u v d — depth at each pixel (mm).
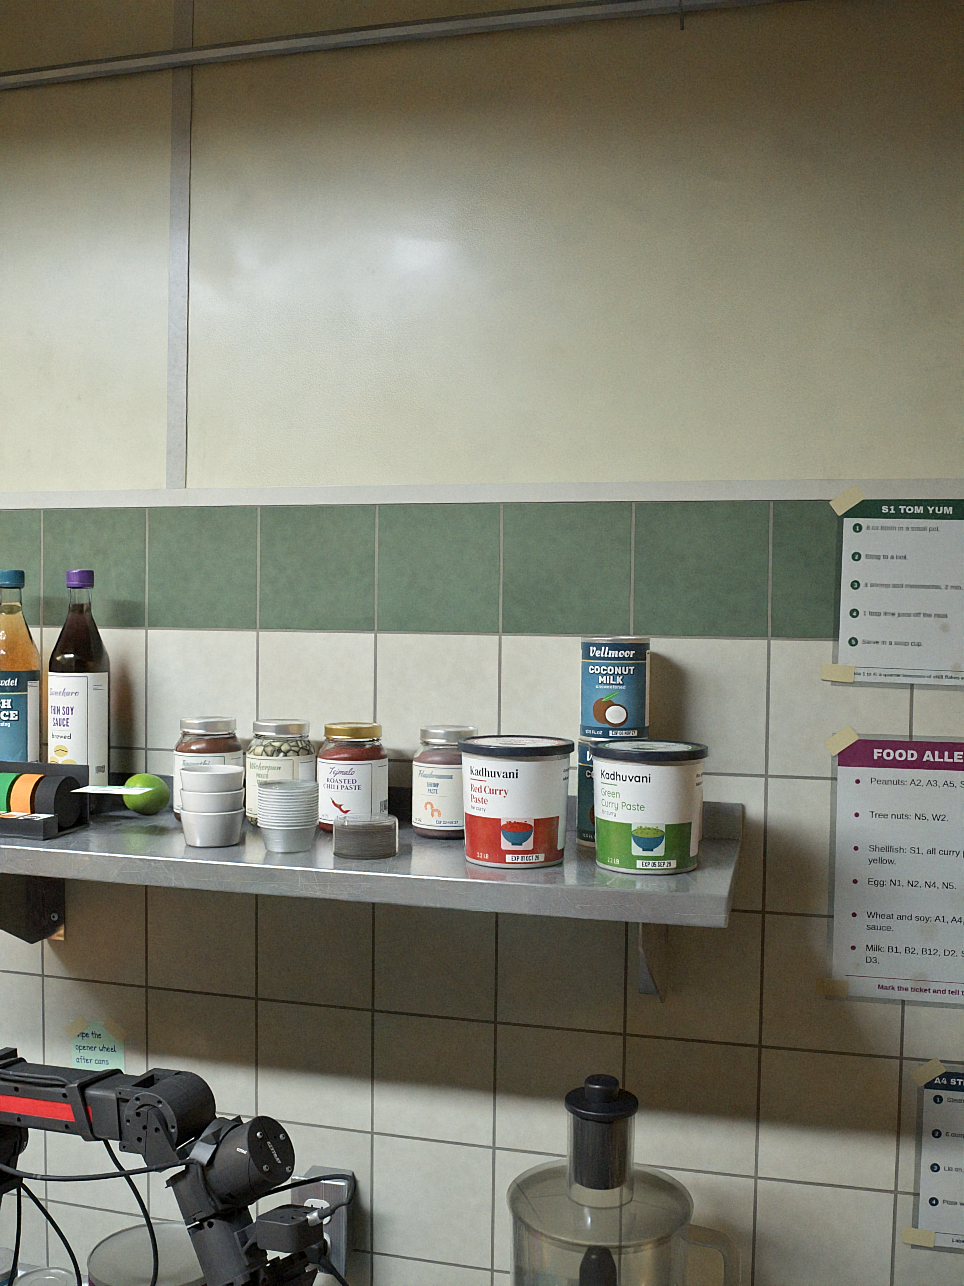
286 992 1503
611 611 1394
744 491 1353
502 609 1425
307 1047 1498
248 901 1513
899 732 1319
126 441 1542
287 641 1493
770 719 1353
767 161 1340
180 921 1537
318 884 1187
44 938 1580
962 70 1287
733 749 1363
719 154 1353
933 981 1313
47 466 1571
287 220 1482
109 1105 1141
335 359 1470
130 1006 1557
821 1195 1348
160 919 1544
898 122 1305
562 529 1406
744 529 1355
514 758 1186
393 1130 1472
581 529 1401
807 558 1339
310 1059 1497
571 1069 1416
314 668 1485
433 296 1438
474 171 1423
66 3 1552
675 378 1371
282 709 1496
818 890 1343
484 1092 1443
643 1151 1397
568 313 1399
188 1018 1537
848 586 1328
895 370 1312
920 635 1310
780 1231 1360
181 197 1514
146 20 1524
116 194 1539
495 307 1420
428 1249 1464
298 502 1484
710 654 1368
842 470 1328
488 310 1422
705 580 1367
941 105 1294
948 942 1309
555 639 1411
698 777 1188
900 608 1315
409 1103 1466
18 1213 1266
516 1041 1432
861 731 1329
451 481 1437
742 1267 1371
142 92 1527
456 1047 1450
